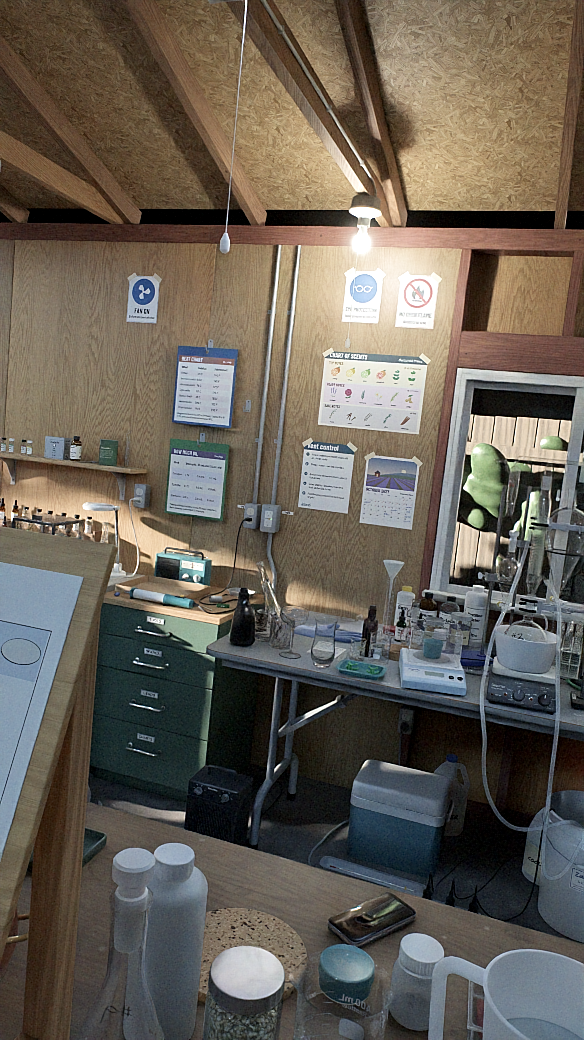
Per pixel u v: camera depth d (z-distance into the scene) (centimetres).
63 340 343.3
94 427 341.9
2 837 36.1
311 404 308.3
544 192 272.7
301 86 185.0
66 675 37.8
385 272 294.3
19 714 37.8
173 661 281.6
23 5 231.8
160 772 287.4
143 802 287.4
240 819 257.4
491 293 290.8
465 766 309.1
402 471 298.5
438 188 282.0
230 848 103.3
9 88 271.9
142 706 283.0
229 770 260.2
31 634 39.0
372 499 303.3
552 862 235.4
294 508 314.3
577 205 276.4
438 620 276.9
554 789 298.5
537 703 213.6
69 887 42.1
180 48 237.1
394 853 258.8
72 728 40.2
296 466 312.5
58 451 339.1
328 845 270.5
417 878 255.5
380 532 303.4
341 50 225.7
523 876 263.5
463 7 203.1
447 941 88.4
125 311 332.0
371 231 294.7
